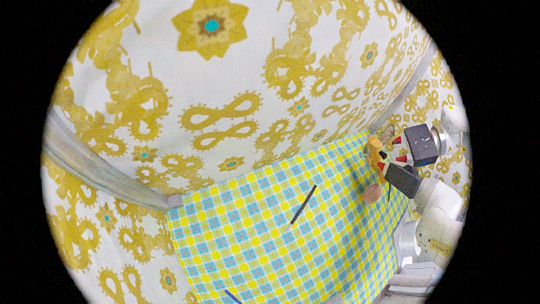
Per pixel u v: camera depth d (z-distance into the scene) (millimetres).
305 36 82
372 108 286
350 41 86
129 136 98
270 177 331
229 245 257
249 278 226
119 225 109
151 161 148
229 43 74
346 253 253
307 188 326
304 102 175
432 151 107
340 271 232
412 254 165
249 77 112
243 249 255
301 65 115
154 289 103
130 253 104
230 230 271
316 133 289
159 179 193
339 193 325
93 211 68
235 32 67
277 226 282
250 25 64
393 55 98
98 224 69
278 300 202
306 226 285
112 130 78
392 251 238
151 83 72
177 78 82
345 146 398
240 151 230
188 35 55
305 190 323
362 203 315
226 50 79
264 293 211
